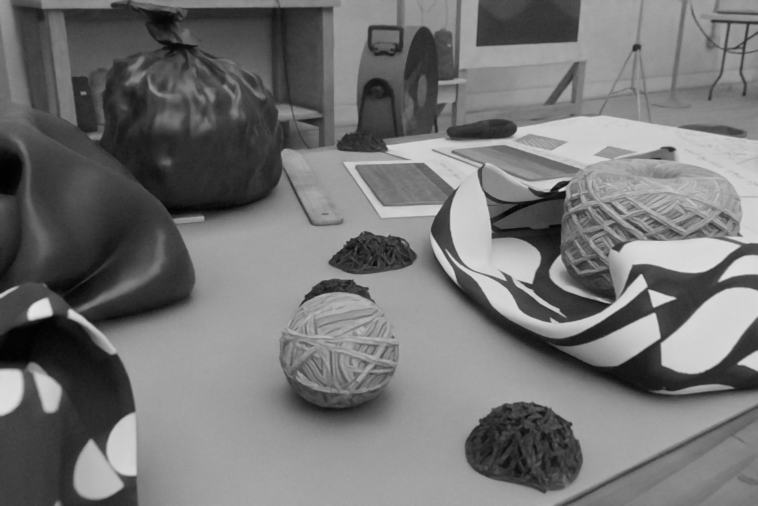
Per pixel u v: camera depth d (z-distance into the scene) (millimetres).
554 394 364
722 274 378
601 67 6800
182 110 584
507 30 4692
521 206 606
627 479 307
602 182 458
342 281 445
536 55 4896
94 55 4302
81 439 200
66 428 191
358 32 5255
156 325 432
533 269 521
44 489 159
